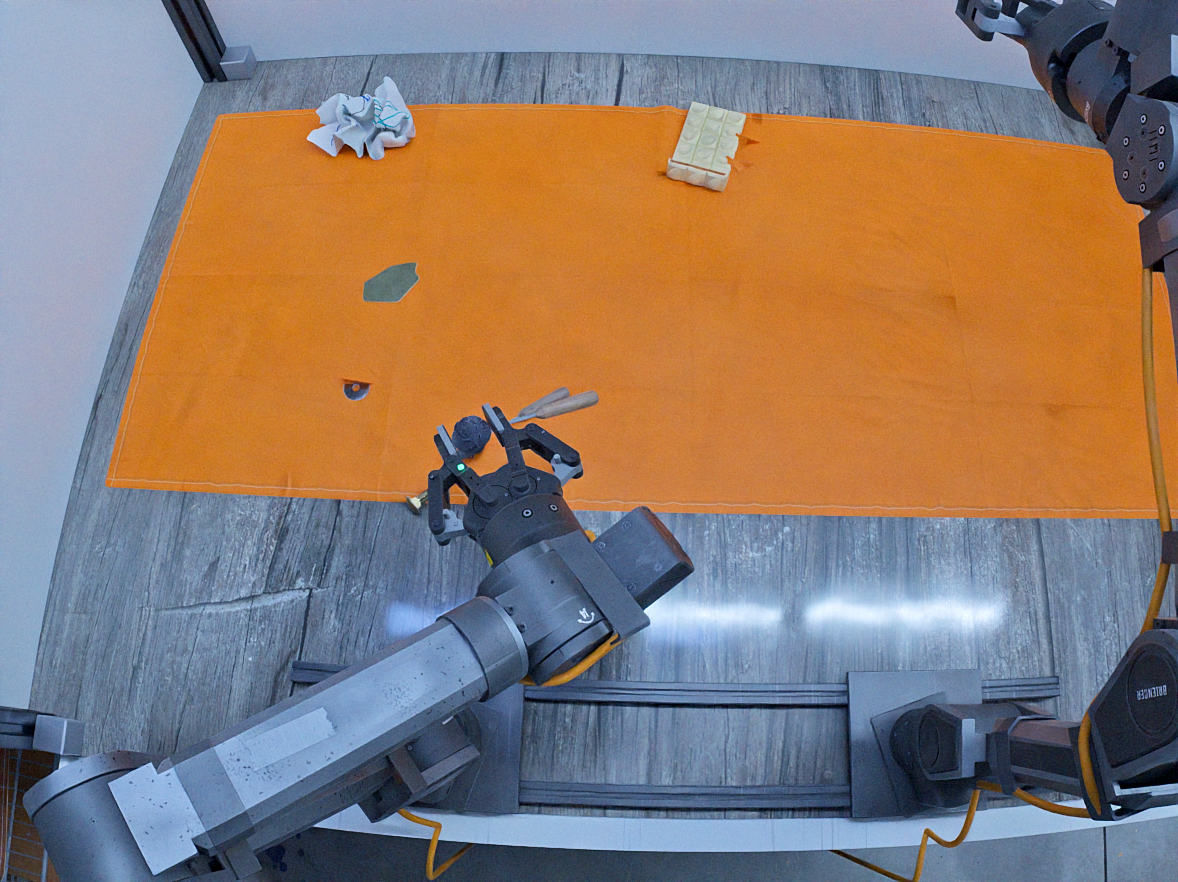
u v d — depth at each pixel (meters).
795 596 0.772
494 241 0.934
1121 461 0.823
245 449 0.832
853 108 1.022
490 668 0.422
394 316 0.895
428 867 0.649
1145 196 0.354
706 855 1.396
